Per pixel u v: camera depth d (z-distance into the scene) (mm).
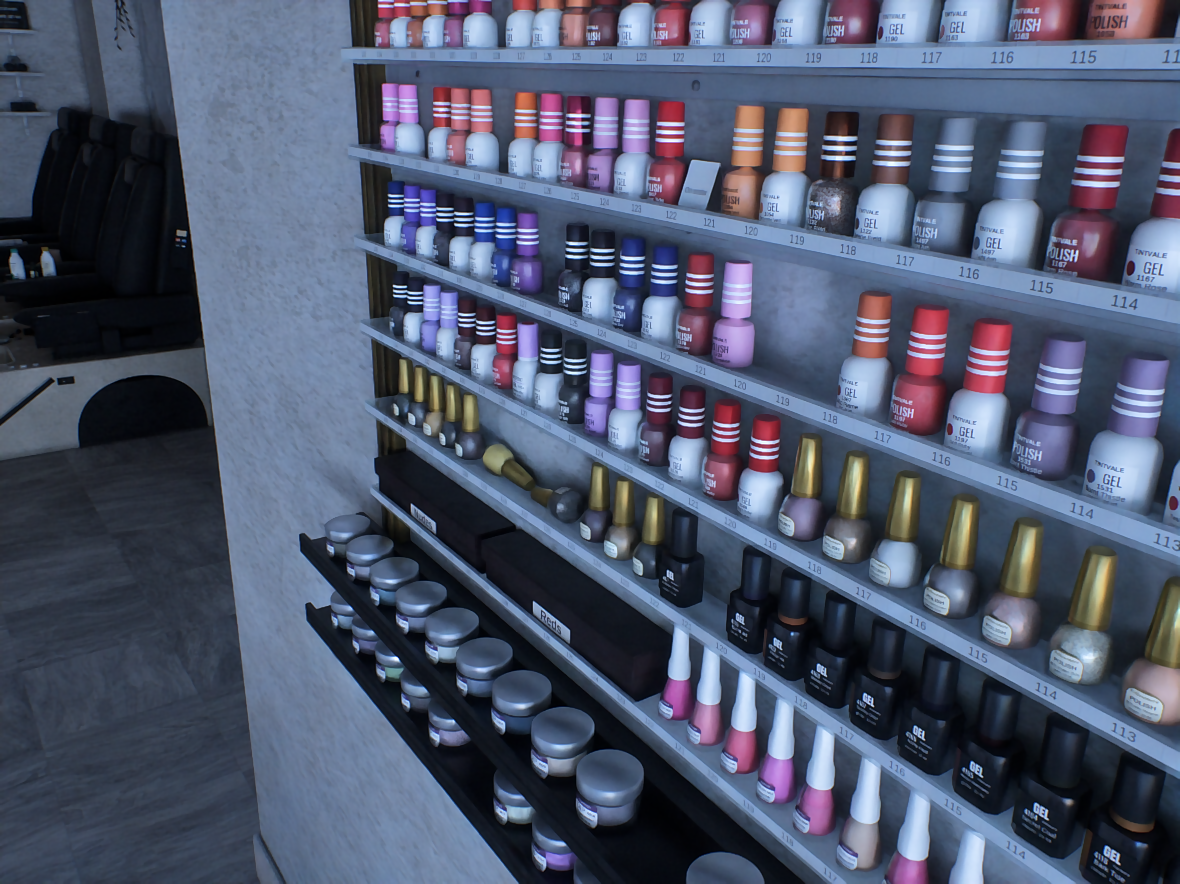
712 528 740
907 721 569
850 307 594
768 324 653
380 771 1525
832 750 645
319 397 1443
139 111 6919
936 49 462
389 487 1142
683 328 666
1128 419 437
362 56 972
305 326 1436
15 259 5239
